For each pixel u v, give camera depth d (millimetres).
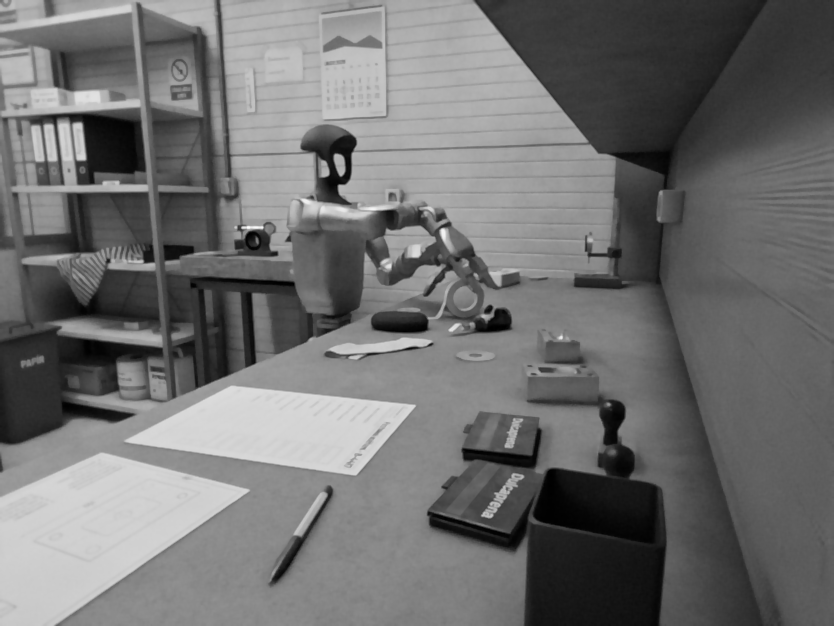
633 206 1976
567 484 382
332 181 1424
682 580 419
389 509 515
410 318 1207
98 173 2634
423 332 1211
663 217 1144
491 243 2392
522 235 2340
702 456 623
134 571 429
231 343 2982
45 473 583
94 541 465
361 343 1117
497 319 1215
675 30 524
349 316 1533
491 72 2266
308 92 2563
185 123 2831
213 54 2702
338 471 585
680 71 689
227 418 728
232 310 2940
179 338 2683
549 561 318
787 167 353
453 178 2402
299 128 2612
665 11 471
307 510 514
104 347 3321
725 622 377
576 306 1511
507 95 2260
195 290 2389
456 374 917
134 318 3139
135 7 2331
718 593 405
